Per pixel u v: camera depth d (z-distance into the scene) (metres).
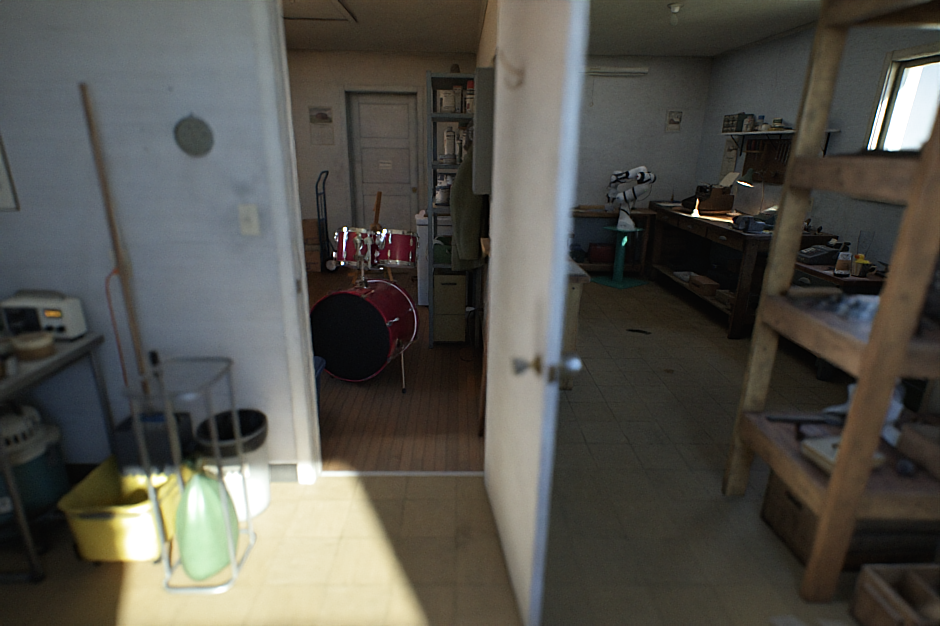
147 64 1.836
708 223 4.529
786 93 4.599
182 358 1.832
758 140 4.898
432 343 3.936
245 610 1.742
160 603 1.766
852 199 3.821
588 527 2.137
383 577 1.877
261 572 1.893
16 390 1.689
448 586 1.843
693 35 4.787
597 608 1.768
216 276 2.080
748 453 2.272
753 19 4.172
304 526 2.118
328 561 1.945
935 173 1.355
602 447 2.700
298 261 2.105
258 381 2.229
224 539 1.856
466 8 3.922
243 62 1.838
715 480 2.452
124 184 1.962
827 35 1.757
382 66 5.883
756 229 4.005
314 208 6.369
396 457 2.586
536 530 1.498
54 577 1.868
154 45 1.817
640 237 6.554
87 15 1.786
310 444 2.331
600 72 5.897
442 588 1.835
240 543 2.027
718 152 5.769
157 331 2.149
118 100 1.871
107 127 1.899
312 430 2.336
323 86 5.938
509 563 1.876
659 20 4.224
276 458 2.351
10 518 1.911
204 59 1.833
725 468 2.545
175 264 2.062
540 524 1.493
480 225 3.199
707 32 4.657
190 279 2.082
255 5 1.770
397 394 3.229
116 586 1.832
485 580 1.871
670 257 6.244
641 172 5.339
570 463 2.560
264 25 1.789
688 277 5.381
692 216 4.928
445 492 2.334
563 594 1.819
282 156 1.928
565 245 1.238
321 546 2.016
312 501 2.264
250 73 1.849
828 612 1.775
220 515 1.835
